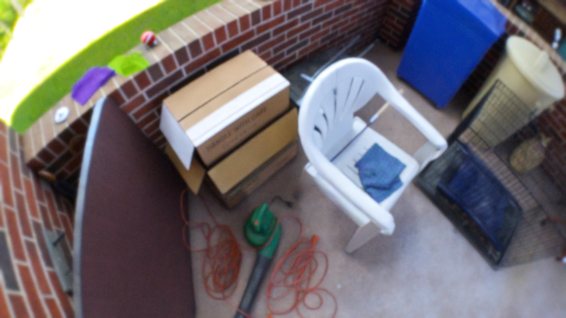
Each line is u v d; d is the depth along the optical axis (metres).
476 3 1.239
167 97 1.211
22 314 0.369
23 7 5.951
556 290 1.239
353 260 1.487
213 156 1.146
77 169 1.055
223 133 1.075
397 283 1.412
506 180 1.716
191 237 1.540
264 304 1.369
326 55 1.761
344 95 1.128
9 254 0.454
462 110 2.027
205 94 1.118
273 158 1.538
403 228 1.571
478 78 1.934
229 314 1.336
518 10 2.634
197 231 1.559
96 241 0.716
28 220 0.639
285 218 1.608
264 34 1.363
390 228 0.938
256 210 1.398
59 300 0.553
